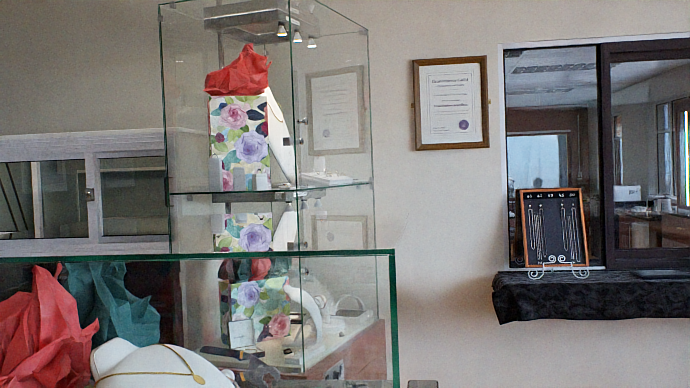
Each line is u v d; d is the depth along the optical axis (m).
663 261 2.911
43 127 3.254
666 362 2.923
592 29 2.909
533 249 2.862
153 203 3.362
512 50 2.983
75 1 3.208
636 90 2.972
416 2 3.001
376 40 3.031
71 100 3.230
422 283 3.047
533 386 3.000
